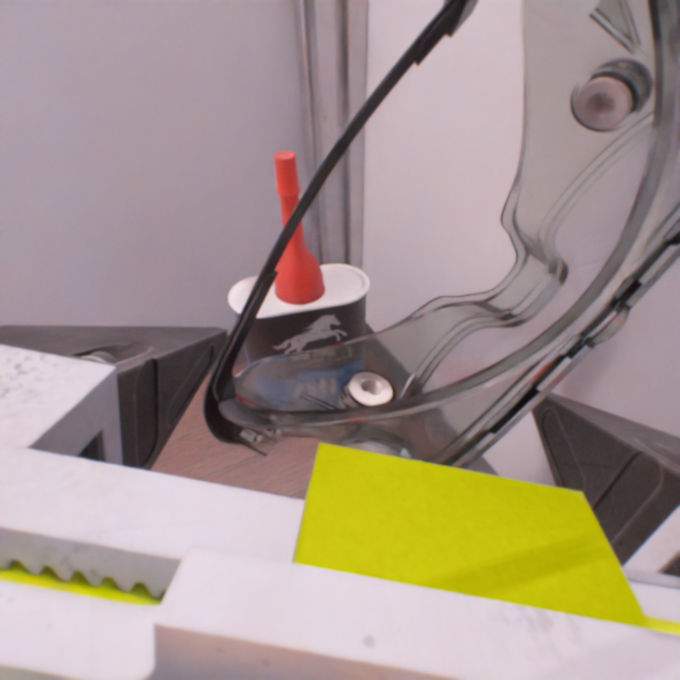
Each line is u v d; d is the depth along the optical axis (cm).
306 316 32.1
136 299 43.7
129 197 36.7
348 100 35.3
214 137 36.4
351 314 33.2
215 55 32.4
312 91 35.8
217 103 34.7
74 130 31.8
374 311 50.5
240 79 34.2
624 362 23.3
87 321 43.0
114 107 31.9
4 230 34.3
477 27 23.6
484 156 26.6
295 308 31.3
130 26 29.2
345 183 41.3
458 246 32.2
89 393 6.4
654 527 7.8
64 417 5.9
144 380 8.4
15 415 5.7
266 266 13.6
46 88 29.5
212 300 47.9
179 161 36.5
